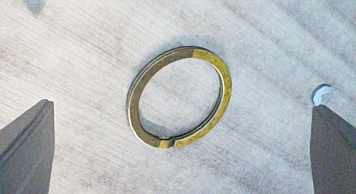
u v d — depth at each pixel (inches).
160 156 7.80
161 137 7.67
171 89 7.41
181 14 7.00
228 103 7.73
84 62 6.78
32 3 6.26
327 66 8.26
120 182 7.72
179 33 7.10
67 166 7.30
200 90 7.59
